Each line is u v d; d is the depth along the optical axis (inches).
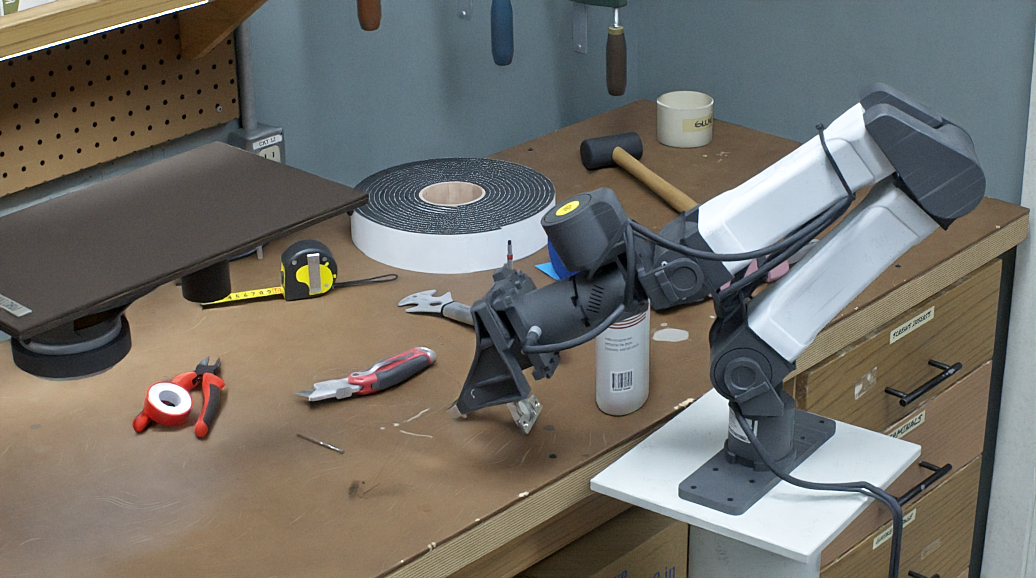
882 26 97.56
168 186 68.15
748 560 67.98
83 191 67.91
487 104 102.41
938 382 87.68
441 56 98.67
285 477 69.82
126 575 63.64
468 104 101.28
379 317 82.75
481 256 86.89
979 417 95.97
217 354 79.62
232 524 66.73
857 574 90.66
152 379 77.53
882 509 90.60
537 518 69.38
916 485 89.88
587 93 108.47
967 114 95.51
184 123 85.77
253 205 66.17
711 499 65.96
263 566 64.13
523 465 70.35
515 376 66.46
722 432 71.29
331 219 93.56
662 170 98.99
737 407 66.86
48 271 61.13
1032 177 93.23
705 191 96.06
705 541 68.87
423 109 98.82
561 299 66.33
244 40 87.31
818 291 64.85
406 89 97.45
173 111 85.09
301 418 74.14
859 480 67.65
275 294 85.27
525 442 72.00
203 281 70.49
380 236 87.77
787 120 104.37
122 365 78.79
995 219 91.89
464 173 93.57
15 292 59.60
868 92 63.52
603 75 109.09
